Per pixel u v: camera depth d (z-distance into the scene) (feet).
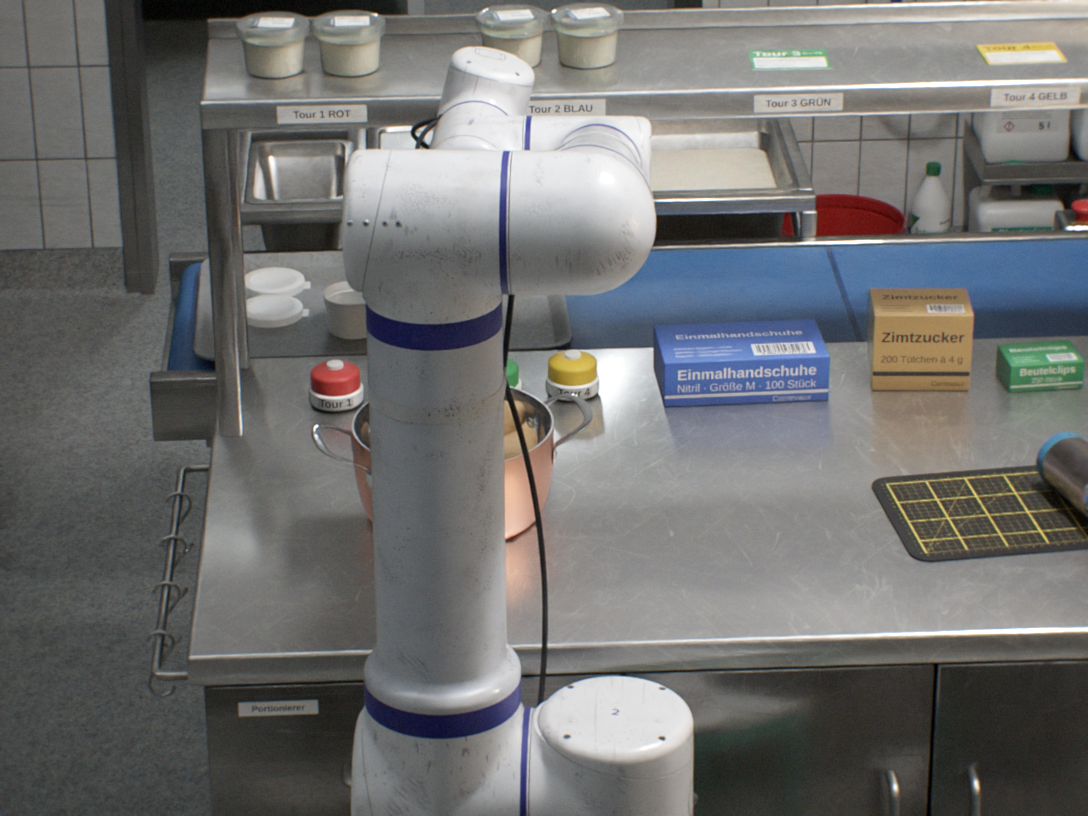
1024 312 14.178
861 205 21.222
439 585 9.506
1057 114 20.672
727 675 11.281
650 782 9.747
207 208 12.300
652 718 9.870
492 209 9.001
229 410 12.695
